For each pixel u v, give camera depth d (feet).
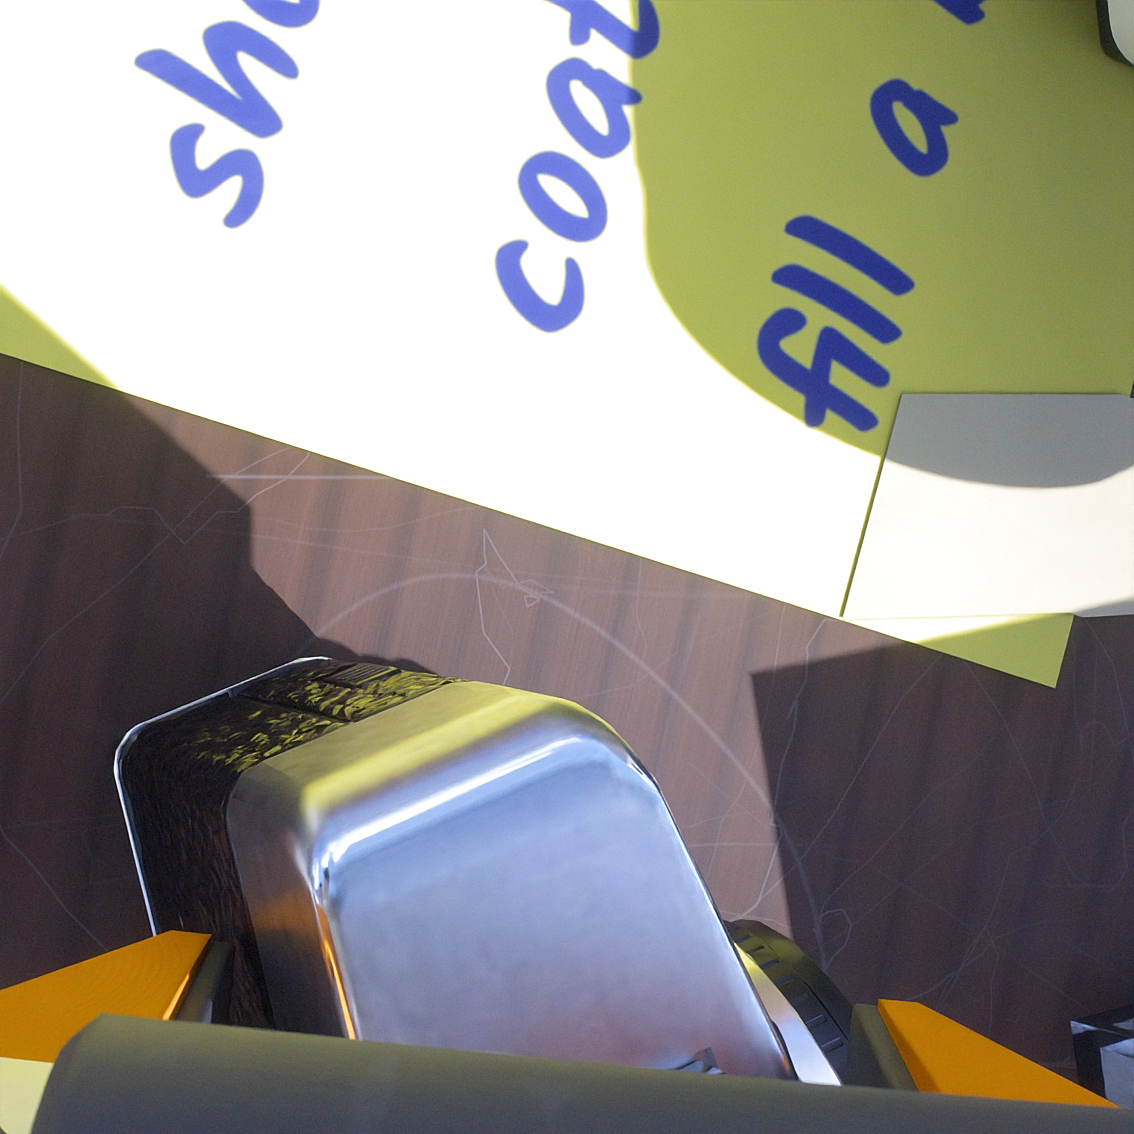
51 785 0.864
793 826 0.946
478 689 0.702
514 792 0.651
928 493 0.959
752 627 0.941
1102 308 0.983
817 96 0.947
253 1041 0.331
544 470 0.915
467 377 0.907
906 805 0.959
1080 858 0.982
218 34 0.880
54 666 0.864
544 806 0.652
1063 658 0.979
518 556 0.914
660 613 0.930
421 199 0.902
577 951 0.655
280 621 0.888
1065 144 0.978
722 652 0.937
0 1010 0.610
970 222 0.966
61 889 0.865
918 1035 0.690
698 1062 0.666
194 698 0.879
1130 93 0.987
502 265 0.911
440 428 0.904
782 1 0.943
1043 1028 0.977
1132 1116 0.337
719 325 0.935
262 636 0.886
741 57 0.938
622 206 0.924
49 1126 0.308
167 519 0.876
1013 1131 0.326
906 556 0.957
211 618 0.881
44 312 0.862
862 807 0.954
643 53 0.926
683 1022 0.663
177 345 0.876
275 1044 0.331
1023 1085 0.641
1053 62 0.977
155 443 0.875
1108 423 0.982
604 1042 0.657
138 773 0.824
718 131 0.935
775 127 0.942
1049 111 0.976
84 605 0.867
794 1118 0.324
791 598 0.944
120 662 0.871
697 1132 0.318
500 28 0.910
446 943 0.645
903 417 0.956
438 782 0.649
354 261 0.894
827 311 0.948
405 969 0.641
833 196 0.949
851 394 0.951
